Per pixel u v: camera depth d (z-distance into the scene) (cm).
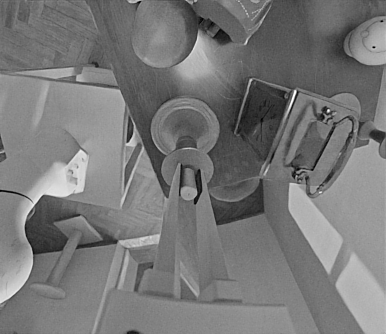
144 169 131.6
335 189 49.4
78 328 104.8
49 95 40.2
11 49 85.4
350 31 21.5
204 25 19.8
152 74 24.2
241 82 25.2
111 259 153.3
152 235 168.1
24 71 44.6
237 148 30.6
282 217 107.2
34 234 166.0
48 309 120.1
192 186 15.0
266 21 21.1
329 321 64.0
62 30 83.9
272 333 5.4
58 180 41.3
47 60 90.8
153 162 31.1
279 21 21.1
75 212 150.8
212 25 20.0
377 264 36.3
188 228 99.9
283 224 107.7
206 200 13.8
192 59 23.4
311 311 82.4
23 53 87.3
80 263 155.8
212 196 133.2
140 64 23.4
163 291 6.9
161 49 16.7
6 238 21.3
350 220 44.6
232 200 133.0
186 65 23.8
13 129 43.6
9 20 78.1
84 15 81.5
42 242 172.9
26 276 22.2
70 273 147.6
